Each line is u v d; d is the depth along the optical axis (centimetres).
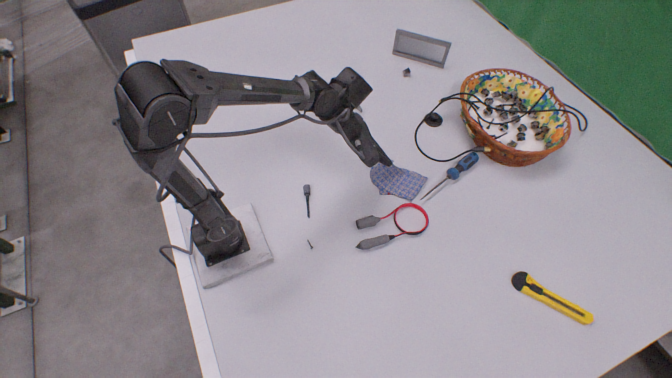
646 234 82.1
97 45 164.1
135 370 145.7
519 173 90.9
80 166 200.0
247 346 68.3
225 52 115.2
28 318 156.1
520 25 118.4
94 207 186.1
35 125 215.8
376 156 72.5
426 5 130.9
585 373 66.5
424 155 93.3
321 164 91.6
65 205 186.5
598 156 94.1
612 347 69.0
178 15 177.1
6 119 218.1
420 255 78.6
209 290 74.0
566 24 105.1
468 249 79.5
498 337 69.7
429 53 110.2
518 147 93.5
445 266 77.4
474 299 73.6
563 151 94.9
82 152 205.2
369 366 66.7
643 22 87.3
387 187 87.6
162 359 148.0
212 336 69.2
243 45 117.2
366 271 76.5
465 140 96.5
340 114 65.5
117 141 209.9
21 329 153.7
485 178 89.9
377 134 97.3
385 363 67.0
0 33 263.3
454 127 99.0
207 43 117.6
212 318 71.0
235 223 66.9
